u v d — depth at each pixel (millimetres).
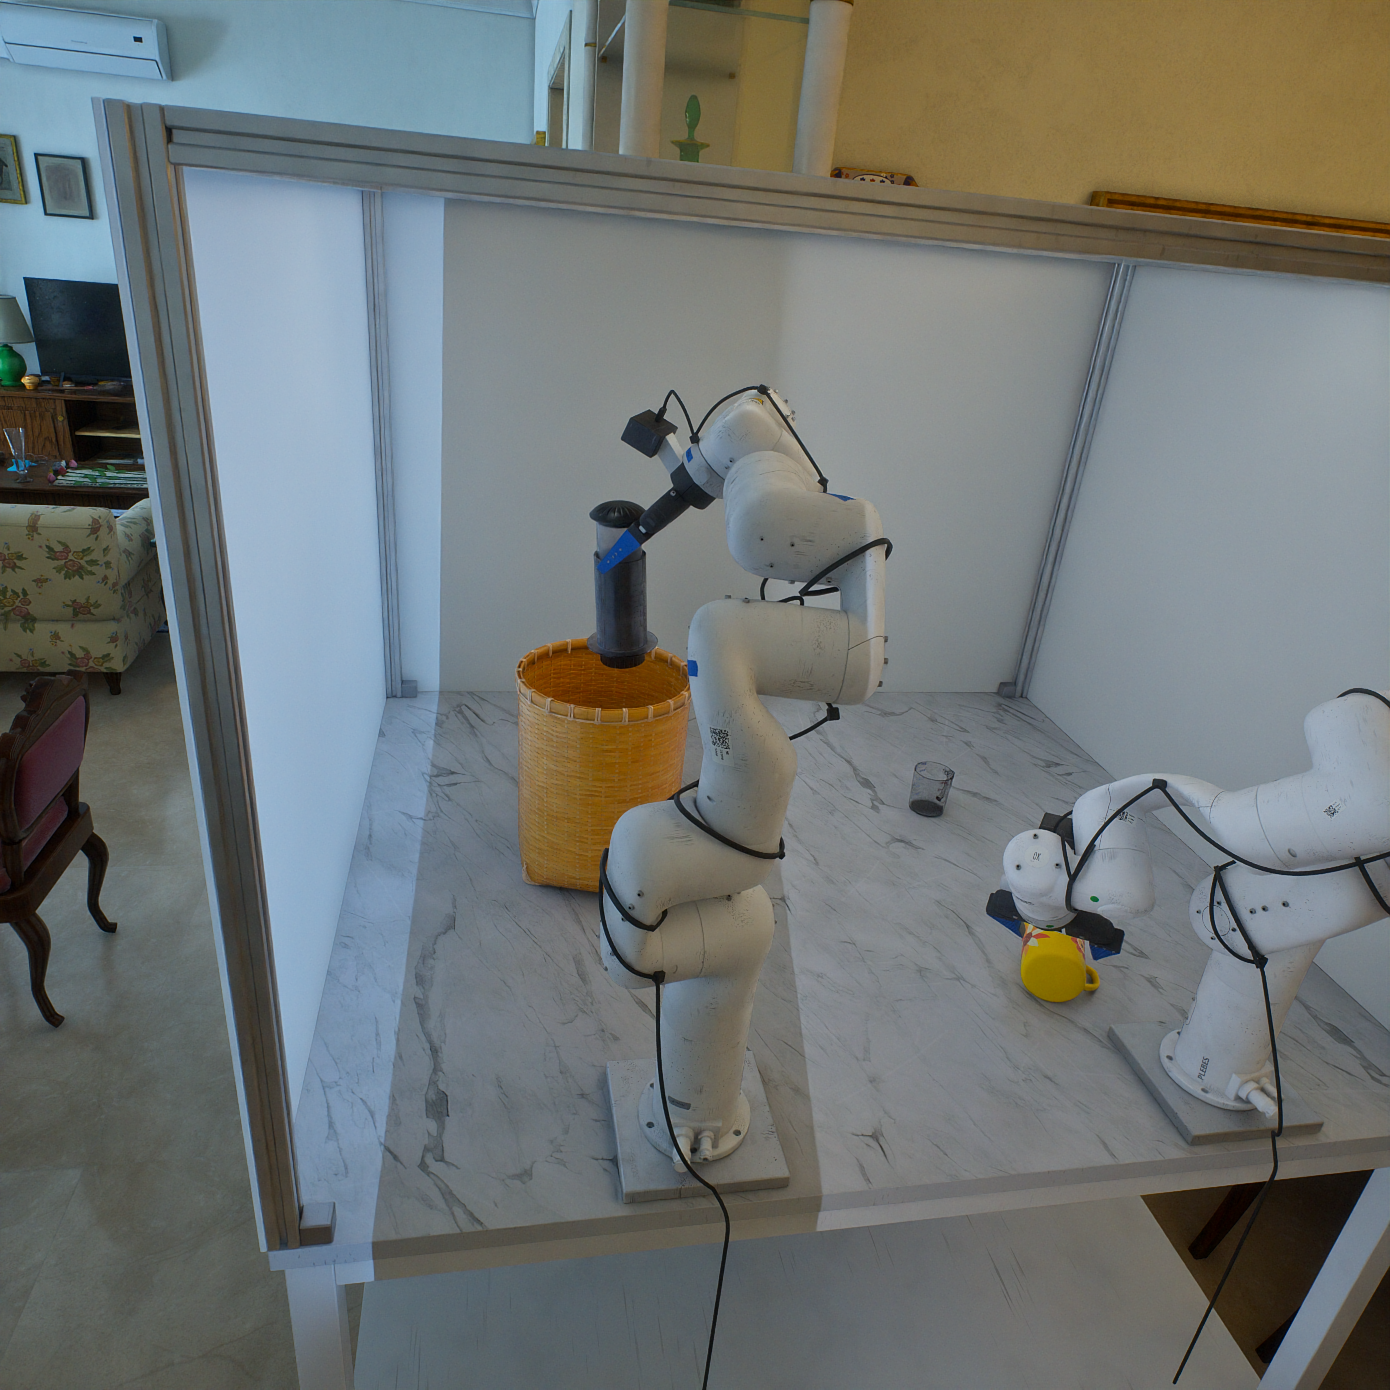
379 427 1794
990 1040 1290
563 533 1969
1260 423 1604
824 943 1438
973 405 2007
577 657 1557
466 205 1692
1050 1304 1670
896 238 1812
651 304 1814
